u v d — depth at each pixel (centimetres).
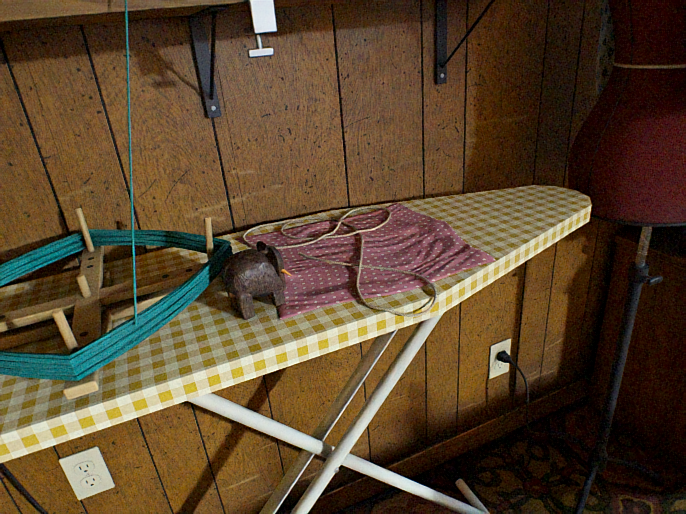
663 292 122.2
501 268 67.8
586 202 82.9
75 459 91.6
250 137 82.9
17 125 68.5
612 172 83.0
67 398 43.9
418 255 69.7
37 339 57.2
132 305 60.5
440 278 63.0
